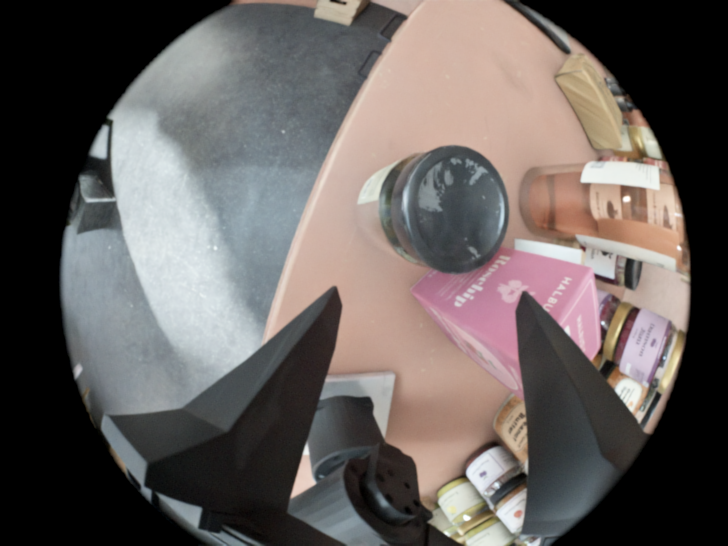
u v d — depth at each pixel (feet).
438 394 0.787
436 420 0.823
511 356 0.318
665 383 0.309
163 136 2.428
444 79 0.534
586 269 0.312
